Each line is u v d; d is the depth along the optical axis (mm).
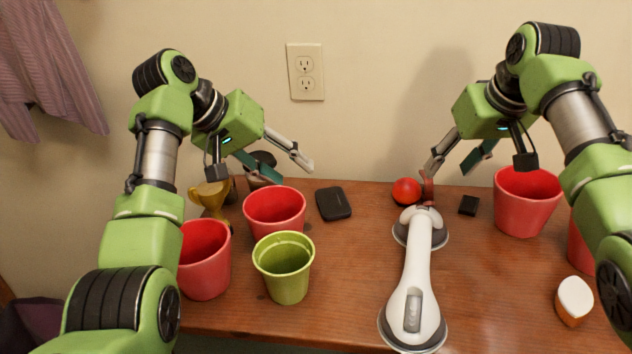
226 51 846
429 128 867
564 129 449
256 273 731
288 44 812
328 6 765
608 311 355
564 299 619
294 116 903
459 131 632
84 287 406
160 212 476
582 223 406
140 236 452
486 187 887
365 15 763
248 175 823
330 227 814
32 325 1409
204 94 596
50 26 806
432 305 601
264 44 824
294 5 774
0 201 1215
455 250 748
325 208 838
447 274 706
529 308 644
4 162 1124
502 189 724
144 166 505
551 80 466
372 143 909
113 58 896
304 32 798
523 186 793
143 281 408
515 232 756
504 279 691
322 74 834
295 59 825
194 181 1054
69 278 1374
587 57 742
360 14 764
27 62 812
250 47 833
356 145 918
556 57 483
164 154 519
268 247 681
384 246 765
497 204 754
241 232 817
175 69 555
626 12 695
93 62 910
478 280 692
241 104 627
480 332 616
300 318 652
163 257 453
